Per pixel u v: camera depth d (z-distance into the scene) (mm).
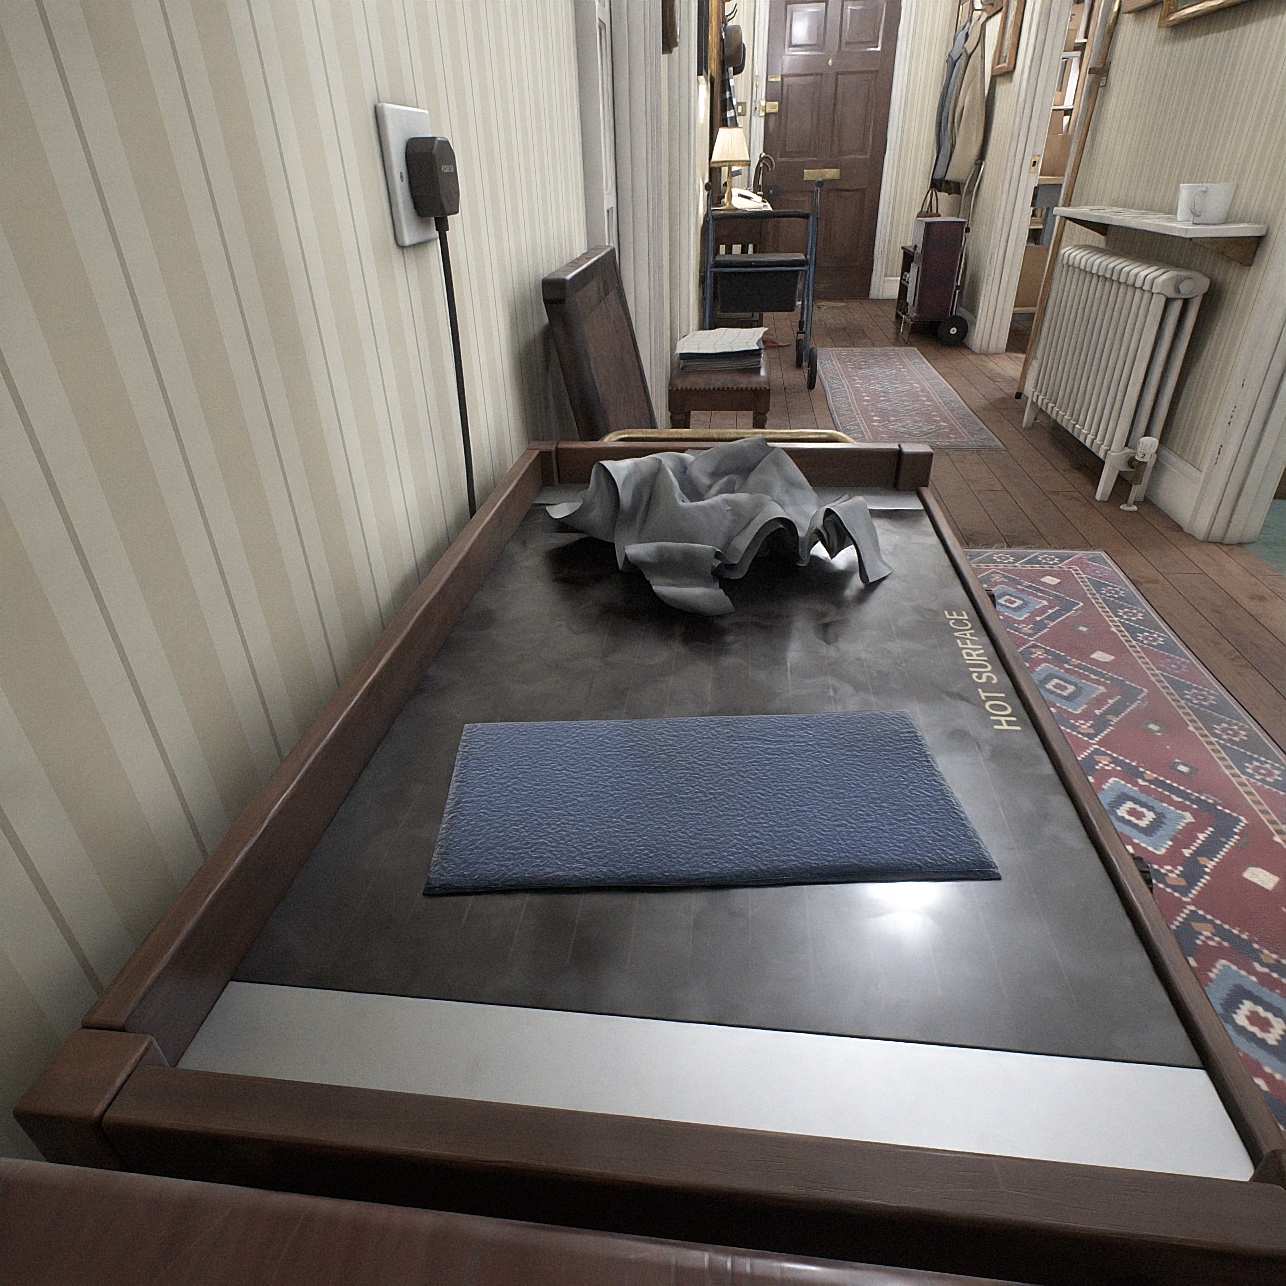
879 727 458
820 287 6564
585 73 1165
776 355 4754
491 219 796
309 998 323
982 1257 221
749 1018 309
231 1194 95
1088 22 5819
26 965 294
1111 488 2609
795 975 325
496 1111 243
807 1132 273
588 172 1228
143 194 337
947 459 3039
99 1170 99
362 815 414
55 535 300
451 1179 235
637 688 507
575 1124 239
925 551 670
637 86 1903
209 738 393
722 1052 298
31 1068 298
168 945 299
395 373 589
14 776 286
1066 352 2968
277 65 429
